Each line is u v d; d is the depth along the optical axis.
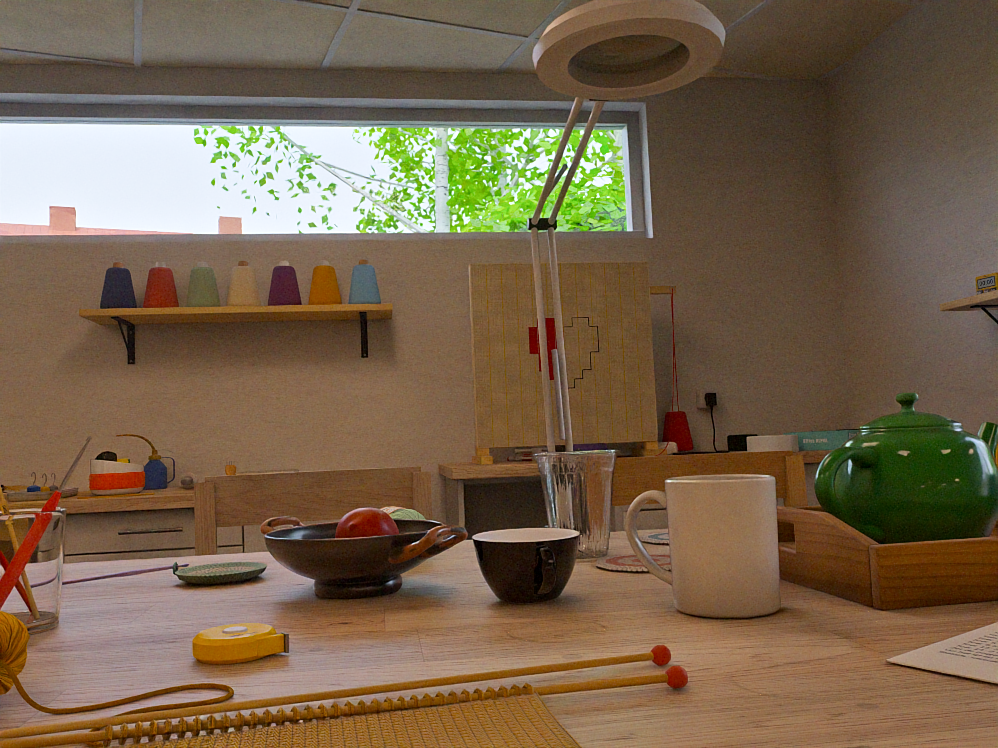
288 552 0.702
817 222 3.338
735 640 0.529
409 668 0.495
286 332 3.024
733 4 2.761
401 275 3.097
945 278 2.718
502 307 2.852
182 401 2.957
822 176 3.356
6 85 2.958
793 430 3.258
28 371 2.896
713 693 0.425
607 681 0.426
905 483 0.720
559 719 0.395
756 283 3.283
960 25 2.614
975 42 2.553
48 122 3.105
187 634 0.612
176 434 2.946
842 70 3.267
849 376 3.284
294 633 0.600
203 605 0.723
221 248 3.016
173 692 0.466
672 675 0.431
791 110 3.360
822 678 0.442
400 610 0.667
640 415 2.889
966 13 2.587
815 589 0.679
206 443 2.958
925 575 0.602
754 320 3.270
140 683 0.487
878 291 3.079
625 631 0.565
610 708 0.408
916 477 0.717
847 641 0.515
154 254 2.983
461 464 2.828
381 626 0.612
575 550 0.678
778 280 3.297
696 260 3.257
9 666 0.438
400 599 0.714
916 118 2.837
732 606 0.587
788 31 2.966
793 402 3.266
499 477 2.537
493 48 3.003
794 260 3.312
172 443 2.942
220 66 3.056
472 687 0.452
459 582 0.787
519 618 0.619
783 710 0.395
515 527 3.026
